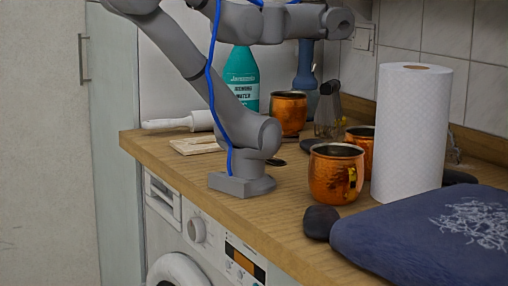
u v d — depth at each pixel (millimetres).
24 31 1649
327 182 958
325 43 1678
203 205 1044
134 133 1404
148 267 1539
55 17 1686
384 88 955
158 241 1444
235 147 1073
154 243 1472
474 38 1226
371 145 1071
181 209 1285
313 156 976
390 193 977
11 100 1676
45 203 1804
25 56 1668
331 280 736
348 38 1588
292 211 953
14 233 1773
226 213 969
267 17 987
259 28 960
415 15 1366
